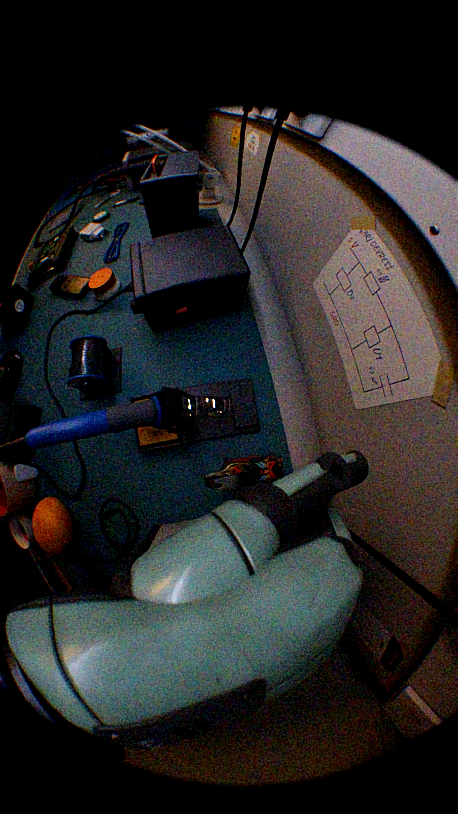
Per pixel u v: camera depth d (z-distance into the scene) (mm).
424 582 123
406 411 136
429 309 81
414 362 113
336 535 62
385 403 157
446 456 104
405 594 148
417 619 121
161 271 168
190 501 286
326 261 152
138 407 165
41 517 189
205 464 286
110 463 264
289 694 259
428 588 116
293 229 167
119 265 236
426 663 63
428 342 94
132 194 202
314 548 50
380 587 195
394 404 147
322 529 66
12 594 517
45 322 219
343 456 87
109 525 268
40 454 240
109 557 270
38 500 242
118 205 201
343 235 112
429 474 122
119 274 238
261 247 264
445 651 51
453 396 88
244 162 131
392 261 87
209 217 250
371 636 206
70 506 255
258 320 285
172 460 278
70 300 226
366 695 181
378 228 76
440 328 80
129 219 220
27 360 219
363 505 224
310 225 138
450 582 91
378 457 184
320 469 75
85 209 179
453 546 96
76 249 206
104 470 263
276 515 58
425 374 106
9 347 203
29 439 103
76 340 177
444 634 61
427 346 96
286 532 58
